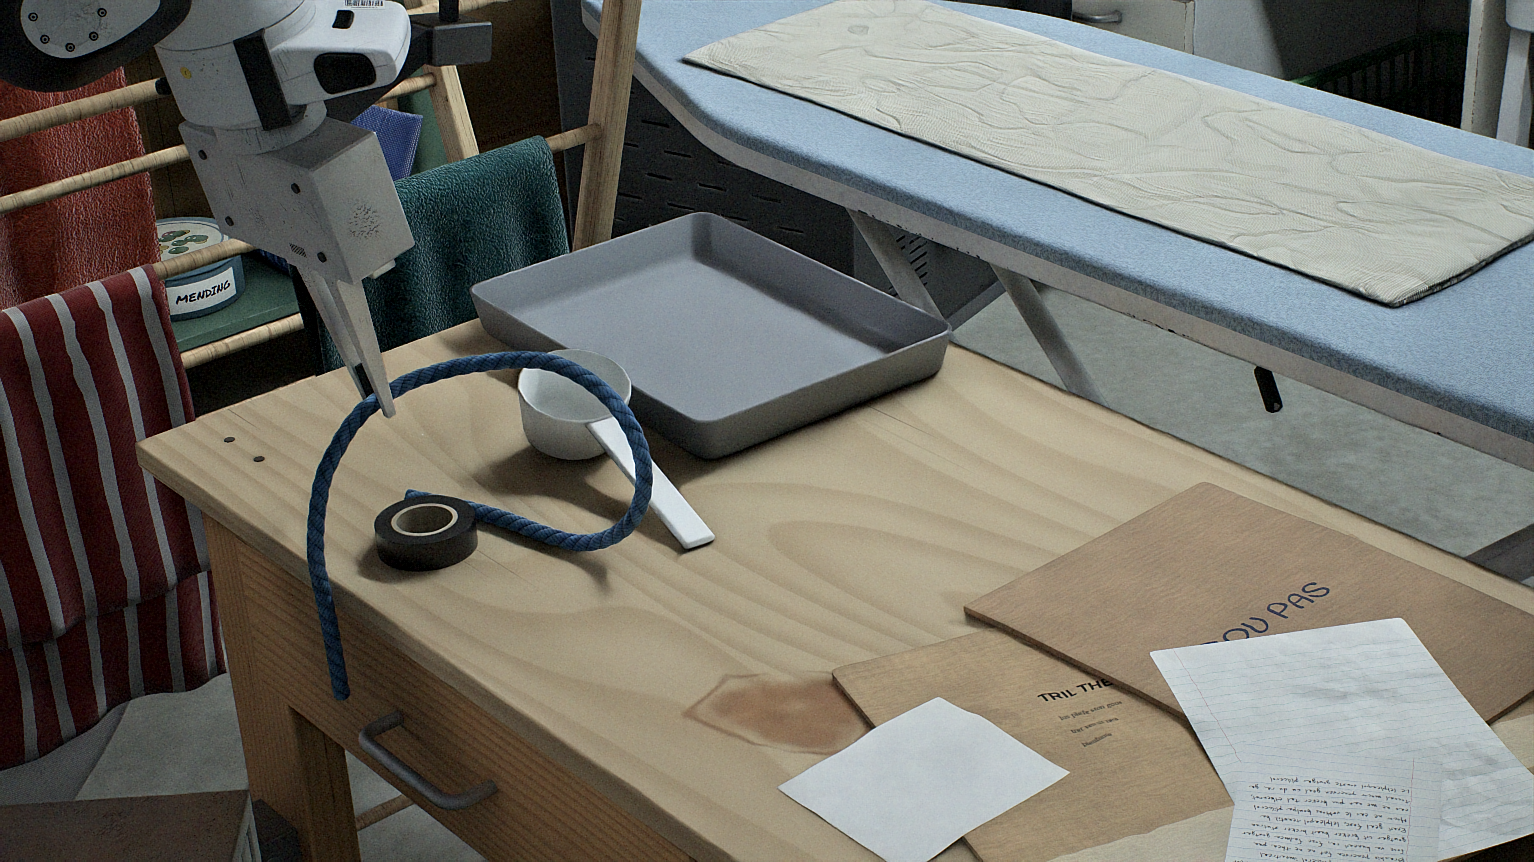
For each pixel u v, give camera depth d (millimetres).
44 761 1962
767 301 1803
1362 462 3215
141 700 2836
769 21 2156
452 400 1685
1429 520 3071
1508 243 1627
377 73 1290
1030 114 1899
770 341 1740
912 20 2116
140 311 1744
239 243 1787
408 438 1636
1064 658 1348
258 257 3489
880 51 2052
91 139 1955
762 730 1306
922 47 2056
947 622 1397
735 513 1523
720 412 1643
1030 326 2079
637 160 3483
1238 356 1579
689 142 3415
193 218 3432
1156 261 1645
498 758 1400
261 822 1746
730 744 1298
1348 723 1275
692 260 1878
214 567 1694
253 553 1579
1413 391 1476
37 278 1962
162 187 3634
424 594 1452
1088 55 2010
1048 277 1694
